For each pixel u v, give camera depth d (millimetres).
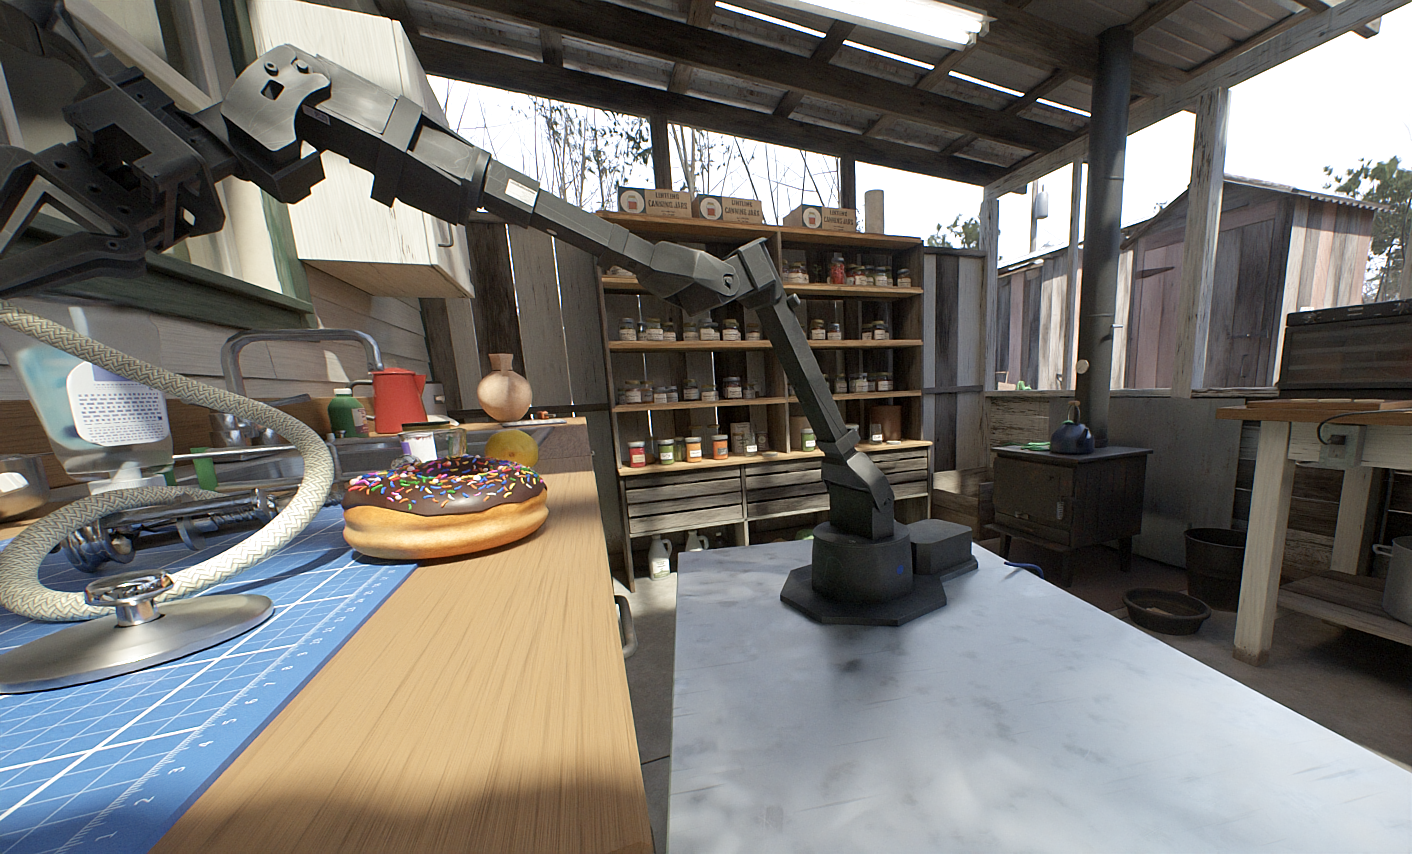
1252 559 1656
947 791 334
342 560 280
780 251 2622
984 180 3439
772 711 424
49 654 167
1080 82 2584
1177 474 2468
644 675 1783
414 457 329
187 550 314
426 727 138
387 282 1576
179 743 131
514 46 2331
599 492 2791
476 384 2496
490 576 253
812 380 562
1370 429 1382
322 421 1290
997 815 314
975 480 3598
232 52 1152
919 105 2615
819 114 2881
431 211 409
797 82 2363
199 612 196
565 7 1982
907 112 2595
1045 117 2907
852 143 3046
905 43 2300
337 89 337
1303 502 2111
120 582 180
